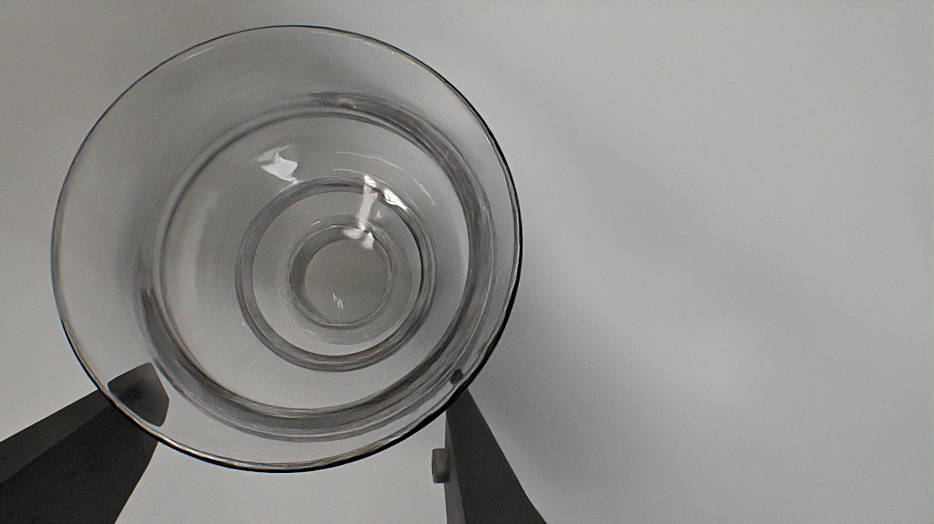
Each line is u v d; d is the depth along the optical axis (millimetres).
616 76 209
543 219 217
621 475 225
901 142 202
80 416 88
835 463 216
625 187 213
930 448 213
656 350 218
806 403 215
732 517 222
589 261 217
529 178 216
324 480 237
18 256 239
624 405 222
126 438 96
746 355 215
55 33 227
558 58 210
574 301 219
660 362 218
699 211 211
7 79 231
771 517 221
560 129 213
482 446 86
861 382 212
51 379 243
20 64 230
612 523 227
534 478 228
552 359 222
